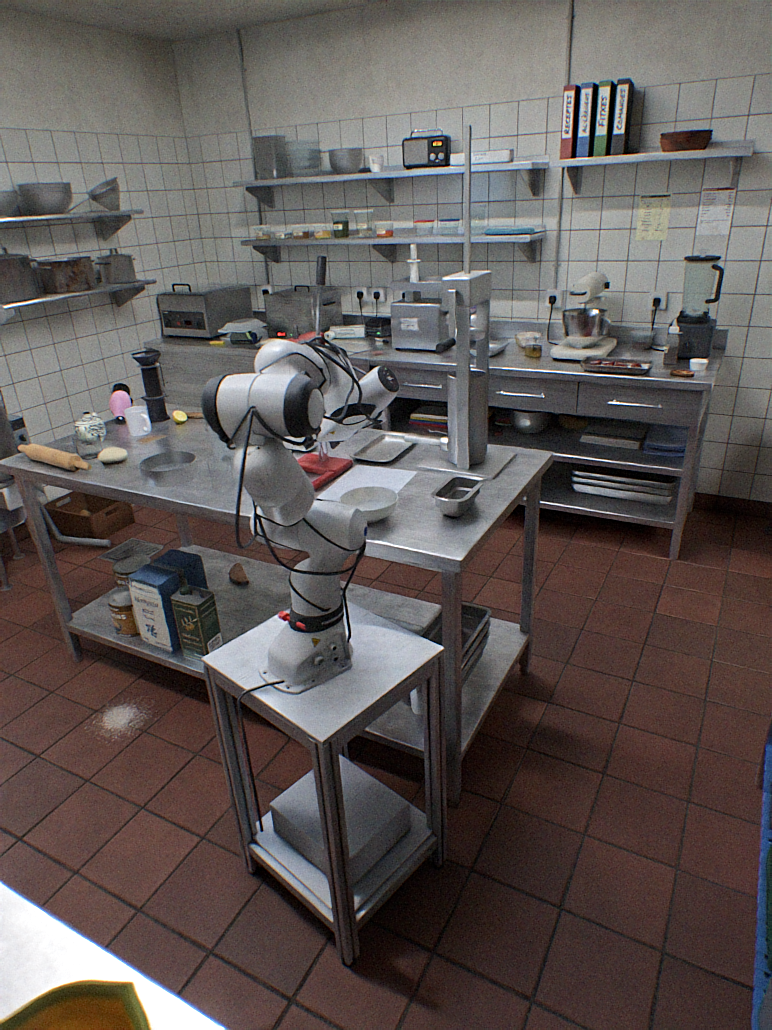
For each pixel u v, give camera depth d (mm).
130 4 3360
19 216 3391
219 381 1172
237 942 1726
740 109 3032
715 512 3786
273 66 3964
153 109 4179
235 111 4195
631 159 3081
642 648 2728
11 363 3655
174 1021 740
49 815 2118
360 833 1708
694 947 1660
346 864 1511
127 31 3879
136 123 4089
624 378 3061
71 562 3622
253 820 1820
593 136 3203
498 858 1906
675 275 3420
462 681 2235
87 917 1807
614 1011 1541
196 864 1935
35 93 3525
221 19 3730
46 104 3585
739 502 3720
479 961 1655
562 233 3591
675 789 2091
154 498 2079
